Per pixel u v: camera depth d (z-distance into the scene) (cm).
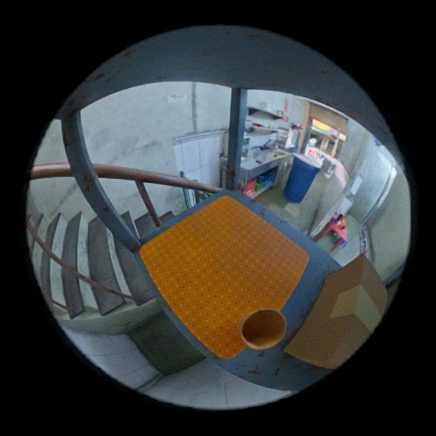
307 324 11.3
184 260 22.1
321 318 9.4
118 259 74.6
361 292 5.2
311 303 15.1
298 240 25.8
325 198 193.7
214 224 28.4
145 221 125.8
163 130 91.5
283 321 10.1
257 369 7.2
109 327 38.2
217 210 31.5
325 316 8.9
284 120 219.5
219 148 157.5
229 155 30.1
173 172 132.2
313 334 7.7
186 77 8.9
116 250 79.7
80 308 16.3
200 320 14.7
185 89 70.9
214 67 6.2
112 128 53.9
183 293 17.8
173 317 14.8
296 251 23.4
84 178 8.5
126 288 58.3
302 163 173.4
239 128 23.5
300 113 257.5
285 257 22.6
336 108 6.2
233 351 10.6
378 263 11.2
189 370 43.7
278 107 174.2
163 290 17.7
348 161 95.5
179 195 159.8
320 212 181.8
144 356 49.3
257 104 139.6
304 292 17.1
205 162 157.0
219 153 163.6
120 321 46.8
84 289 30.3
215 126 128.2
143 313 66.1
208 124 120.1
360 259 9.3
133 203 114.7
